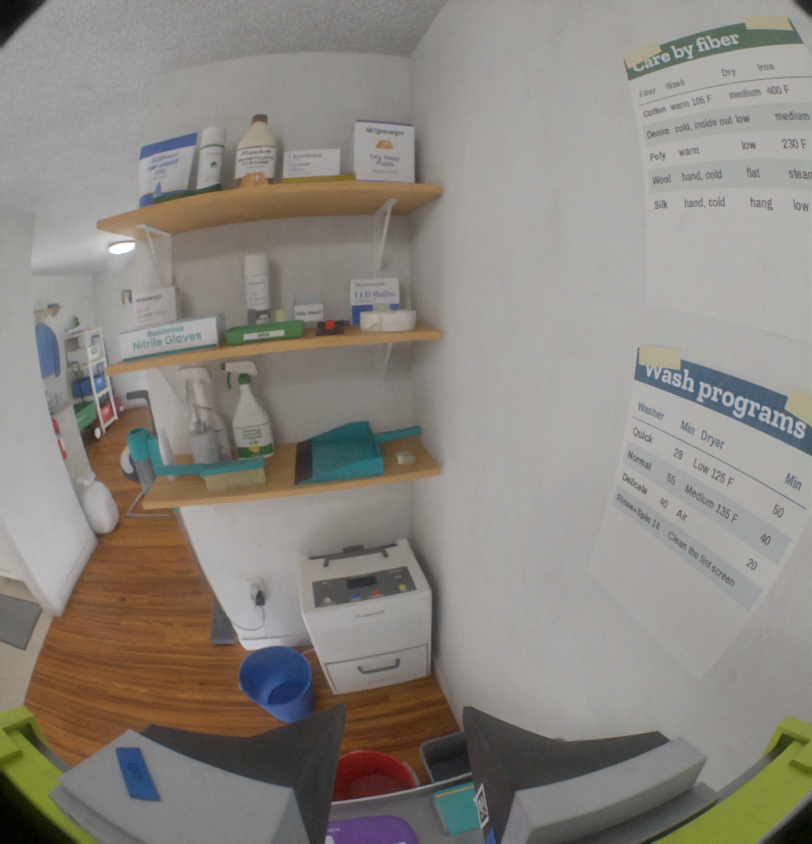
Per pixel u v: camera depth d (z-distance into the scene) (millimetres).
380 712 1002
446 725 947
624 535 333
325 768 53
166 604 1350
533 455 505
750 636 161
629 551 324
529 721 515
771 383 170
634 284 292
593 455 382
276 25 466
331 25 517
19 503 923
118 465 2683
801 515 140
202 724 793
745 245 167
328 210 782
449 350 767
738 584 188
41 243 1387
